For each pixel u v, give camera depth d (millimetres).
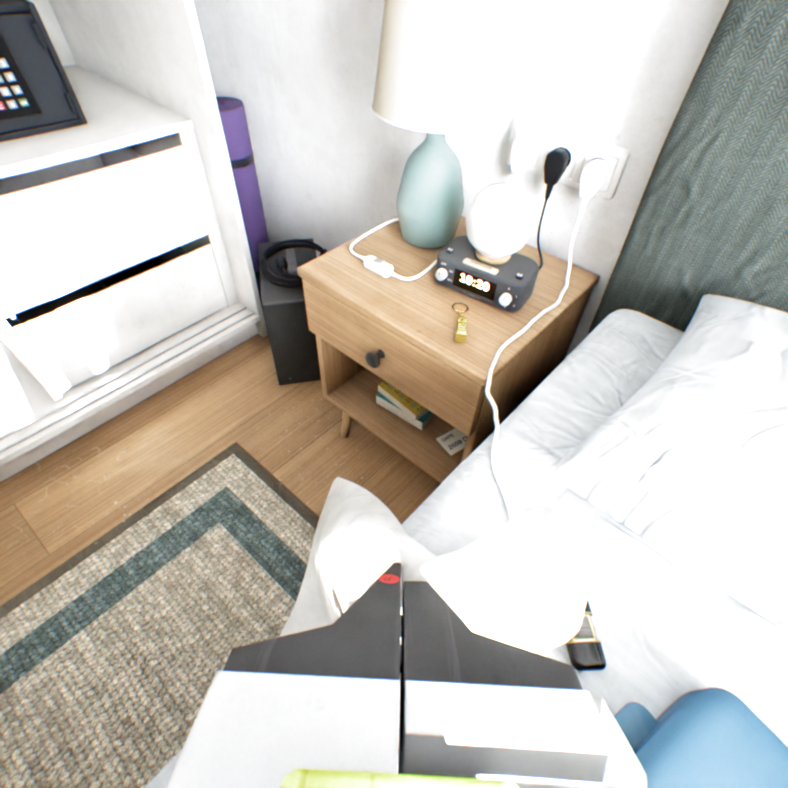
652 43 690
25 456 1196
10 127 1008
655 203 731
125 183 1107
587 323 1011
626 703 416
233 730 86
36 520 1118
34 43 975
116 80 1279
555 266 928
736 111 613
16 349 1113
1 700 883
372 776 69
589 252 921
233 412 1352
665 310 808
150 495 1170
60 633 955
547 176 860
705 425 484
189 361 1425
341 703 92
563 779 90
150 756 831
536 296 861
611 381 678
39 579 1029
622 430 503
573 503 545
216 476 1205
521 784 89
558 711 92
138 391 1344
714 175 662
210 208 1299
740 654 445
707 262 724
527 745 87
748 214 659
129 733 851
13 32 948
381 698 93
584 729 89
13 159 960
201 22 1299
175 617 980
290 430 1315
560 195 897
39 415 1212
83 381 1294
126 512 1138
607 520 532
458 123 736
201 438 1288
